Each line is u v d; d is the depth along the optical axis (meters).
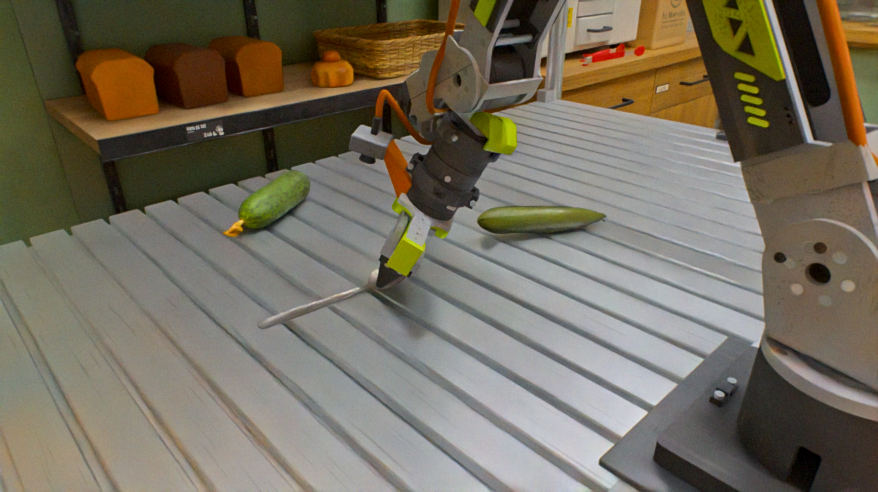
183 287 0.660
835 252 0.286
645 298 0.618
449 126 0.532
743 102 0.305
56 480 0.414
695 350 0.538
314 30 1.617
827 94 0.327
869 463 0.297
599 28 1.701
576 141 1.111
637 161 1.006
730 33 0.300
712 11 0.304
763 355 0.334
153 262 0.723
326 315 0.596
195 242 0.750
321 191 0.902
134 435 0.452
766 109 0.296
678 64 1.900
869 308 0.280
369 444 0.440
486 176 0.950
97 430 0.457
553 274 0.663
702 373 0.435
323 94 1.256
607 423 0.455
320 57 1.657
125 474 0.418
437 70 0.511
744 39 0.297
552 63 1.378
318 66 1.308
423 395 0.487
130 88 1.083
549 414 0.465
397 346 0.548
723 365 0.443
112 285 0.657
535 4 0.480
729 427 0.366
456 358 0.530
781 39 0.289
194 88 1.149
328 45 1.475
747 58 0.296
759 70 0.293
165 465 0.425
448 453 0.447
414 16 1.836
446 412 0.469
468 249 0.728
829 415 0.298
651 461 0.362
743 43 0.298
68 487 0.409
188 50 1.134
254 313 0.601
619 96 1.732
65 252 0.731
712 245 0.721
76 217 1.388
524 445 0.437
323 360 0.531
